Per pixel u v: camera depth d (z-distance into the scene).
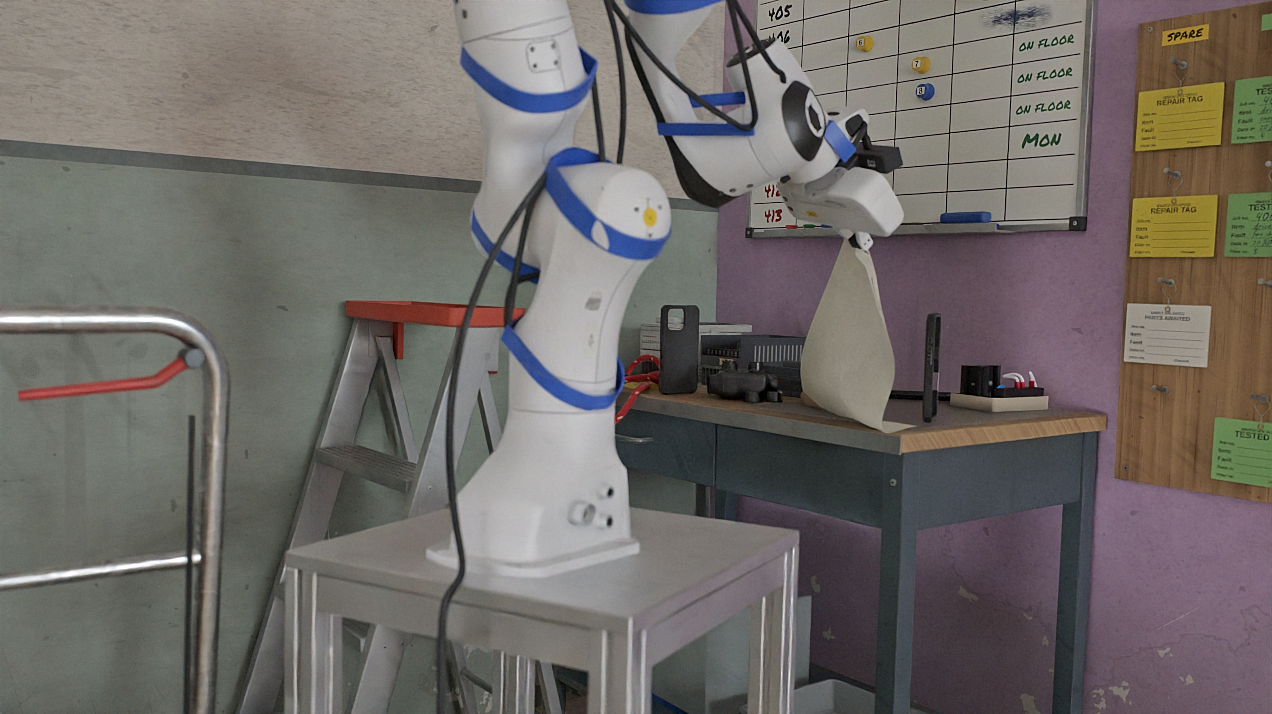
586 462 1.101
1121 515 1.802
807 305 2.342
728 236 2.531
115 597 1.815
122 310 0.976
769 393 1.836
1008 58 1.934
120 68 1.766
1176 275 1.704
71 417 1.756
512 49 1.042
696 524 1.260
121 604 1.821
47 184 1.714
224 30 1.859
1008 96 1.936
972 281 2.018
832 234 2.178
